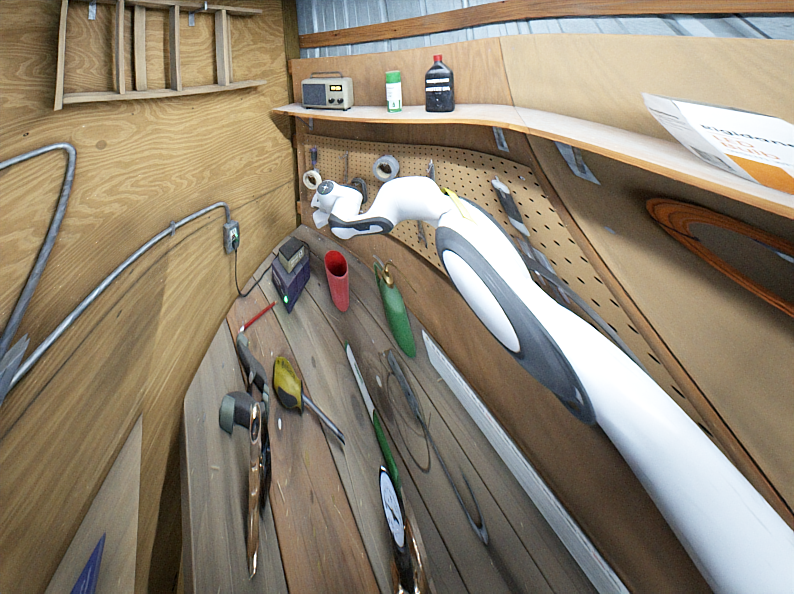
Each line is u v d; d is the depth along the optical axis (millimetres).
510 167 705
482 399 801
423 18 1144
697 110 522
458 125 831
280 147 1381
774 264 578
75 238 676
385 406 767
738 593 390
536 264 662
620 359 426
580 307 626
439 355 813
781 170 501
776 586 380
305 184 1224
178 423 835
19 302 617
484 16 927
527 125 586
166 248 823
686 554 669
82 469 710
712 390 621
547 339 421
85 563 689
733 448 623
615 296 651
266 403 754
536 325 425
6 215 611
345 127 1208
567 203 666
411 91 1005
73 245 673
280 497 703
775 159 502
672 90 599
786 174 500
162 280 806
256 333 856
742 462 622
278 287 931
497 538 703
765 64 571
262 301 917
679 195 602
